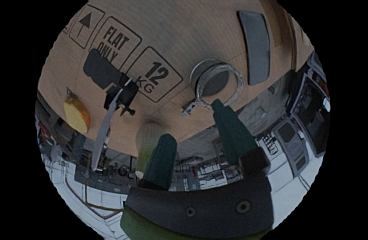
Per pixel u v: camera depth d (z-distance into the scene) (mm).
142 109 158
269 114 2190
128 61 92
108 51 71
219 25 70
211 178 4255
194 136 2121
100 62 75
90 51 55
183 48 94
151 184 62
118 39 64
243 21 53
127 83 94
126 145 255
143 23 59
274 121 2949
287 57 81
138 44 79
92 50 56
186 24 69
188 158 3485
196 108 178
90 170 2738
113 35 57
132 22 53
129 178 4900
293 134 1099
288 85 1263
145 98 142
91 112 133
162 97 146
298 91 740
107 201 3884
